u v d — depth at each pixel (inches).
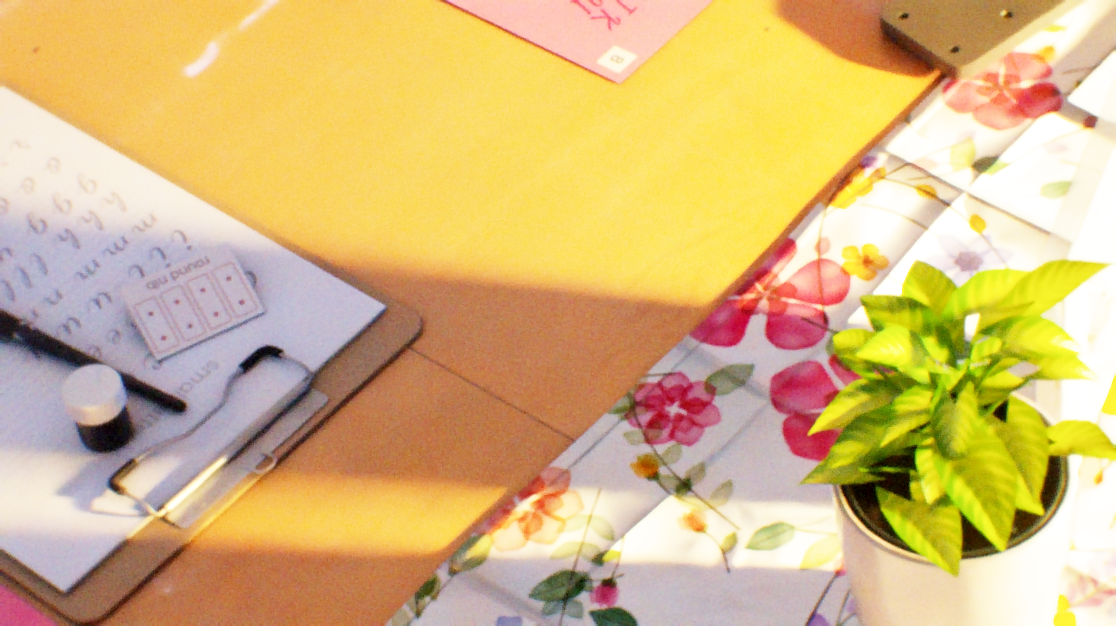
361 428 55.84
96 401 54.82
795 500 53.33
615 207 59.36
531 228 59.20
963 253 57.28
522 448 55.03
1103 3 62.00
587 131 61.06
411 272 58.68
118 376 55.23
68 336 58.15
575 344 56.78
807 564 52.26
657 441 54.68
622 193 59.62
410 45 63.65
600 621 51.87
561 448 54.92
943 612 46.74
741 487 53.69
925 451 45.36
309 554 53.77
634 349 56.51
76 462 55.72
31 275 59.51
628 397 55.54
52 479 55.48
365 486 54.79
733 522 53.13
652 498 53.73
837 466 46.79
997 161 59.00
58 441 56.16
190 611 53.13
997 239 57.45
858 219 58.24
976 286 46.33
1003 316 45.81
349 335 57.31
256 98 62.97
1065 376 45.16
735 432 54.65
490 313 57.63
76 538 54.37
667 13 63.37
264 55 63.96
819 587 51.86
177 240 59.77
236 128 62.36
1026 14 61.17
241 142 62.02
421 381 56.53
